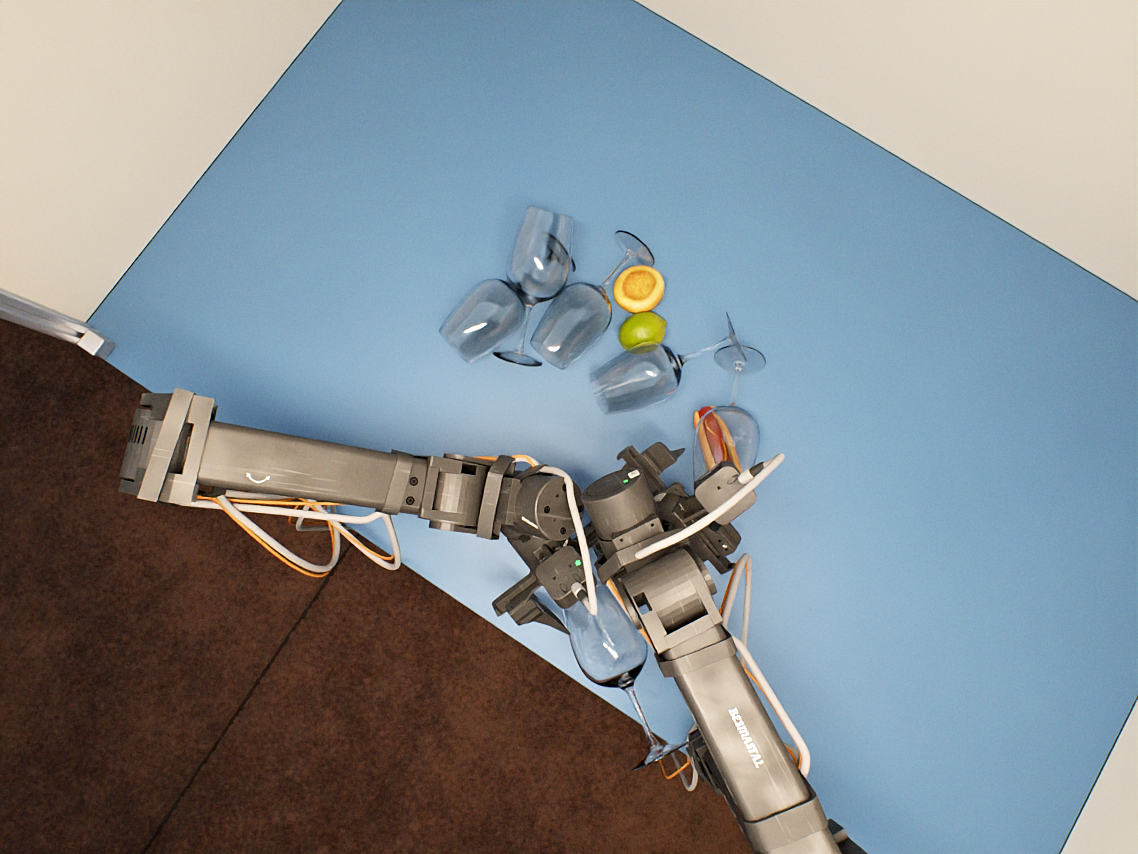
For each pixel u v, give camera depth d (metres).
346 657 1.709
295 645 1.711
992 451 0.957
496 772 1.674
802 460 0.951
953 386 0.970
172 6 0.806
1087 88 0.762
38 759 1.660
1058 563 0.935
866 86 0.940
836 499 0.943
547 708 1.699
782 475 0.947
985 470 0.953
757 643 0.913
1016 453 0.957
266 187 0.997
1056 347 0.981
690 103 1.028
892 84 0.912
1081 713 0.906
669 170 1.012
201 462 0.515
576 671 0.904
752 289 0.986
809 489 0.945
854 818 0.882
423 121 1.017
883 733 0.899
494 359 0.965
